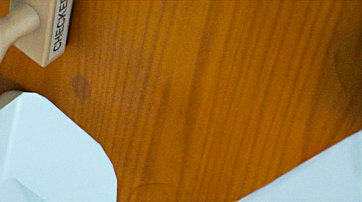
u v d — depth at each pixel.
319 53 0.422
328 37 0.413
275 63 0.442
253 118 0.472
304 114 0.448
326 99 0.434
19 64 0.577
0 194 0.104
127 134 0.546
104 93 0.539
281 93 0.450
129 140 0.548
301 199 0.059
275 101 0.456
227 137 0.492
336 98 0.430
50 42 0.509
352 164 0.058
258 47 0.443
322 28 0.413
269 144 0.475
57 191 0.113
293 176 0.061
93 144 0.125
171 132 0.520
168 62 0.489
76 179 0.117
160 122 0.521
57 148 0.117
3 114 0.116
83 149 0.122
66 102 0.567
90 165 0.122
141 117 0.529
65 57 0.543
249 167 0.495
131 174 0.566
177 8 0.463
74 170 0.118
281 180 0.062
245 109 0.472
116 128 0.550
